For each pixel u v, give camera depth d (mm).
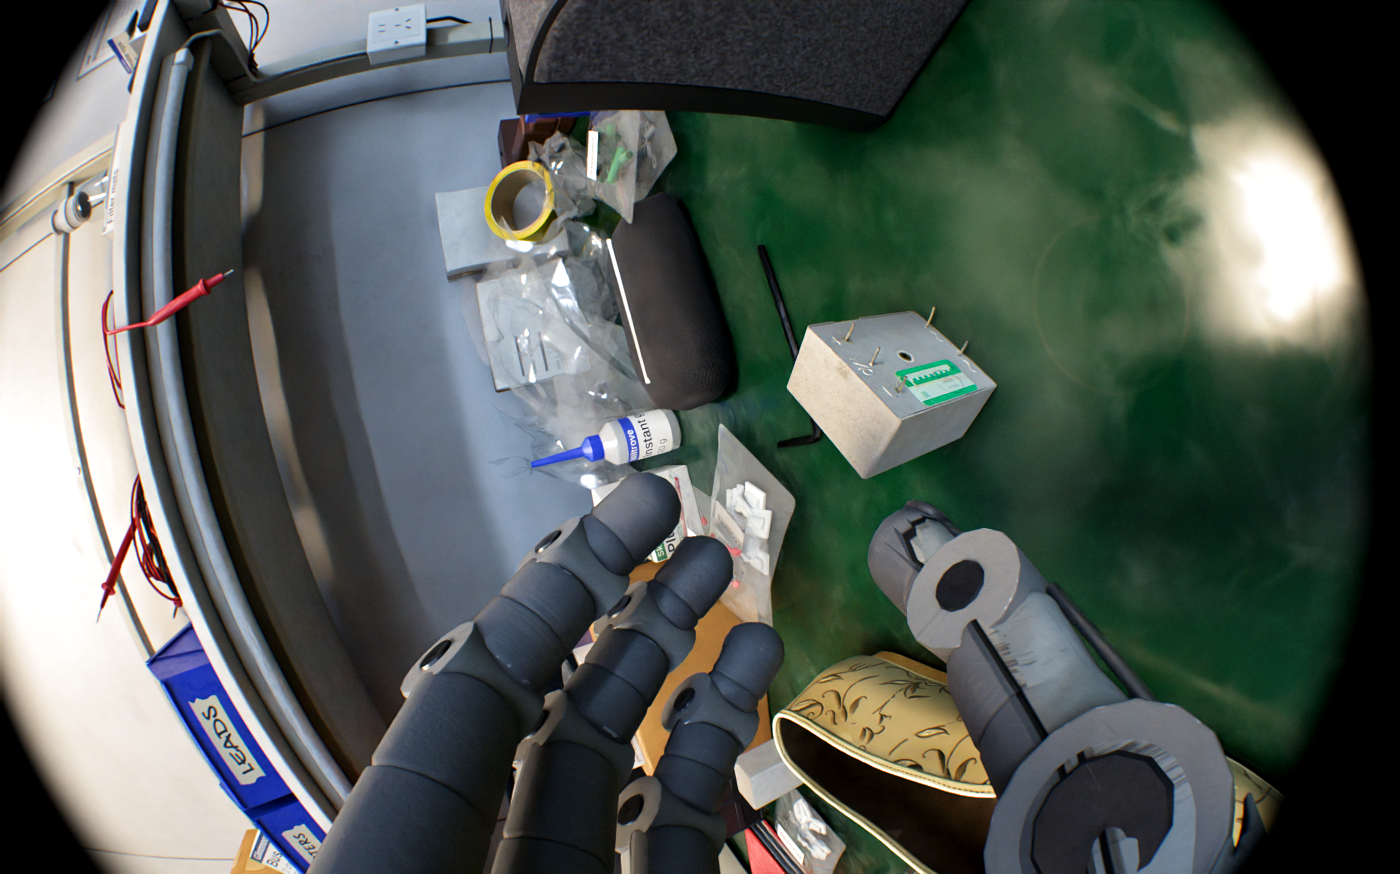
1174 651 88
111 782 358
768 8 94
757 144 222
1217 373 71
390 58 463
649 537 88
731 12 93
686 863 58
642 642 89
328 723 407
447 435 655
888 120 148
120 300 221
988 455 155
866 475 142
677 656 93
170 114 222
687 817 70
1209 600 77
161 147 226
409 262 605
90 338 378
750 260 261
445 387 647
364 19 495
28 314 290
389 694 640
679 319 291
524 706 63
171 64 202
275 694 326
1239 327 62
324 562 592
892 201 162
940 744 138
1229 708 64
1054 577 134
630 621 91
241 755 291
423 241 608
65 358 317
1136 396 97
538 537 721
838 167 180
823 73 120
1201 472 80
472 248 556
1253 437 63
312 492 579
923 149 140
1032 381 131
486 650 64
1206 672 75
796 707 205
